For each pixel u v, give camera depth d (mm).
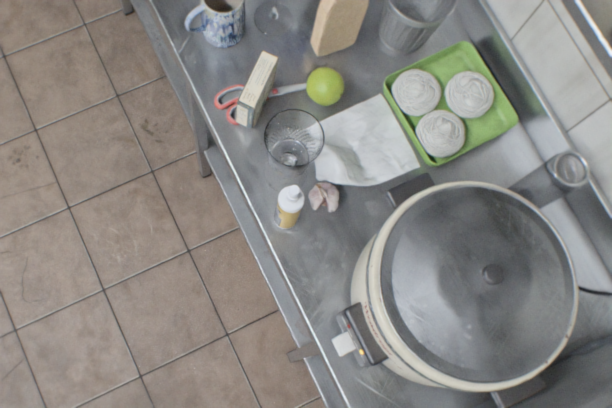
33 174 1888
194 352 1789
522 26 1016
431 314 797
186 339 1796
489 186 860
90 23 2006
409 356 804
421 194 853
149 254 1847
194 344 1794
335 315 1022
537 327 802
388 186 1074
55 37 1991
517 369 798
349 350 928
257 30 1131
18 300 1803
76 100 1946
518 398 839
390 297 813
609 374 795
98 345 1782
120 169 1901
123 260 1840
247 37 1127
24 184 1880
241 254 1857
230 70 1111
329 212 1060
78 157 1905
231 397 1765
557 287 819
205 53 1117
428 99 1075
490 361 794
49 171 1892
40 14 2006
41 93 1947
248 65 1115
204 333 1802
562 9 918
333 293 1029
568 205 1079
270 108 1098
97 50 1987
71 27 2000
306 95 1106
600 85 912
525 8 991
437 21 1006
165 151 1920
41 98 1943
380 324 820
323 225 1055
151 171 1906
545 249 828
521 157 1096
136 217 1870
